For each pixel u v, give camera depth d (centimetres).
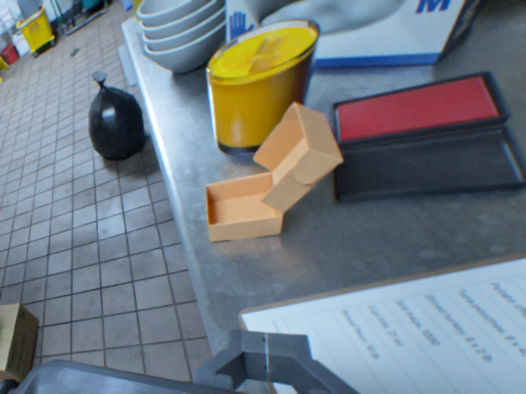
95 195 184.6
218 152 40.9
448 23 30.0
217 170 39.3
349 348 23.0
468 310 21.0
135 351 118.5
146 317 124.1
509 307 20.2
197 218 36.7
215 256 32.9
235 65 33.6
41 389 13.8
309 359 11.6
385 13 32.9
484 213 23.8
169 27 47.6
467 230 23.7
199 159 41.9
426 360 20.7
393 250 25.4
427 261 23.9
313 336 24.5
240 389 25.3
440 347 20.7
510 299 20.3
